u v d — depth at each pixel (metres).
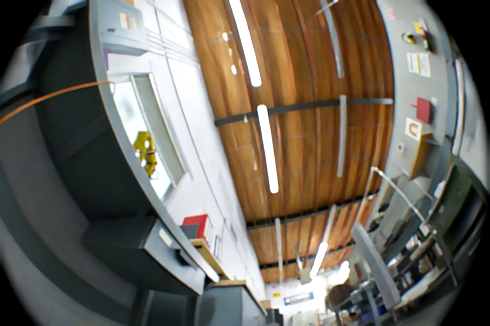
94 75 0.214
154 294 0.727
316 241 6.958
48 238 0.242
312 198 5.423
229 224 3.343
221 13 2.535
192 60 2.676
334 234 6.748
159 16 1.264
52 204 0.309
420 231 1.165
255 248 7.063
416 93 0.729
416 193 1.014
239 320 0.564
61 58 0.173
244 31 2.452
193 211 1.756
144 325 0.526
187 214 1.594
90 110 0.294
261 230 6.318
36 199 0.225
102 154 0.367
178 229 0.510
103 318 0.314
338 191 5.273
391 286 0.874
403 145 1.156
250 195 5.331
